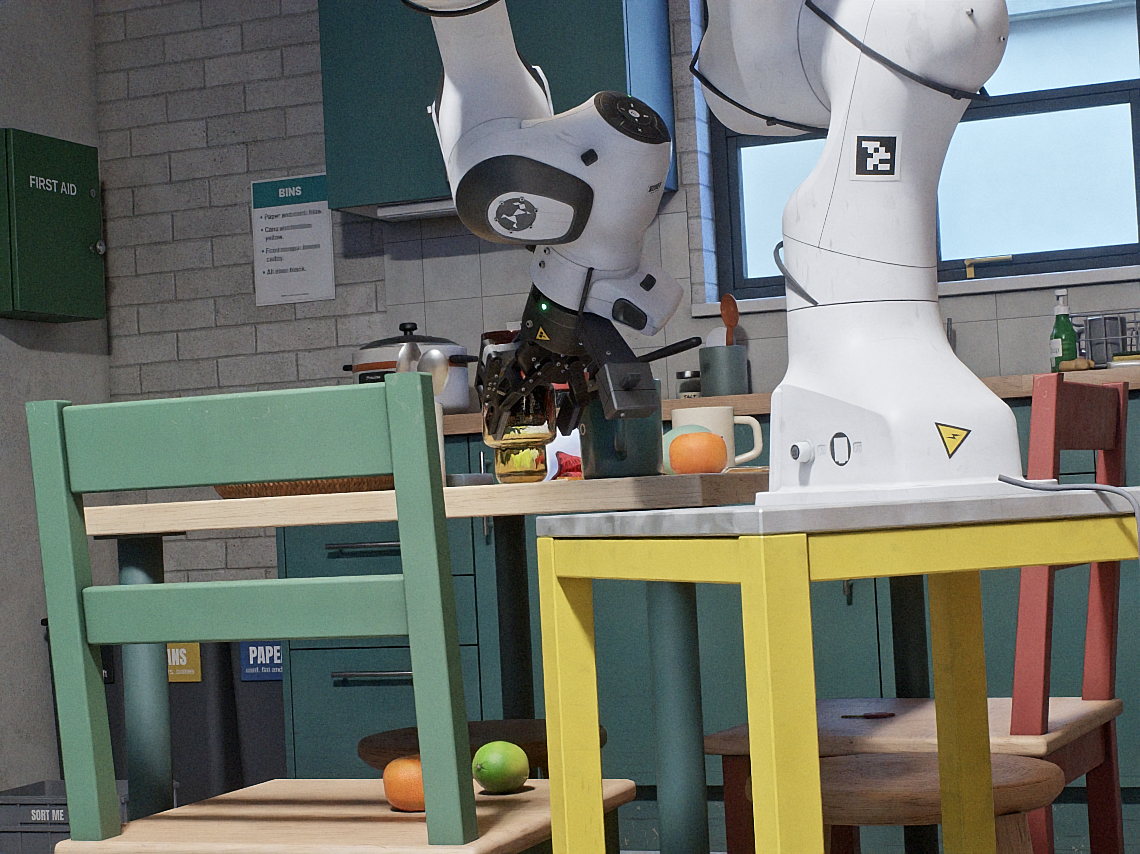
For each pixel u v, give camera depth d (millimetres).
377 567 4398
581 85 4542
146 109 5317
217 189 5235
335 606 1711
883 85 1464
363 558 4411
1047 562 1361
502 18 1721
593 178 1705
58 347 5155
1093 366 3914
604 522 1513
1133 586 3816
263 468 1722
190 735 4798
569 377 1886
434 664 1676
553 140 1694
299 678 4465
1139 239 4488
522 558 2886
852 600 4013
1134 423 3820
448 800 1682
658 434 1989
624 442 1936
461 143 1719
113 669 4874
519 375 1884
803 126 1557
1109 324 4109
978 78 1467
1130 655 3816
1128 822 3876
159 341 5292
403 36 4707
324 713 4441
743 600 1310
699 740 1842
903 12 1446
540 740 2417
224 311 5222
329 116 4775
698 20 4822
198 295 5251
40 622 5021
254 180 5195
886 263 1487
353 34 4755
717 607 4115
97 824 1804
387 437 1679
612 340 1773
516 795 1952
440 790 1684
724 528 1331
